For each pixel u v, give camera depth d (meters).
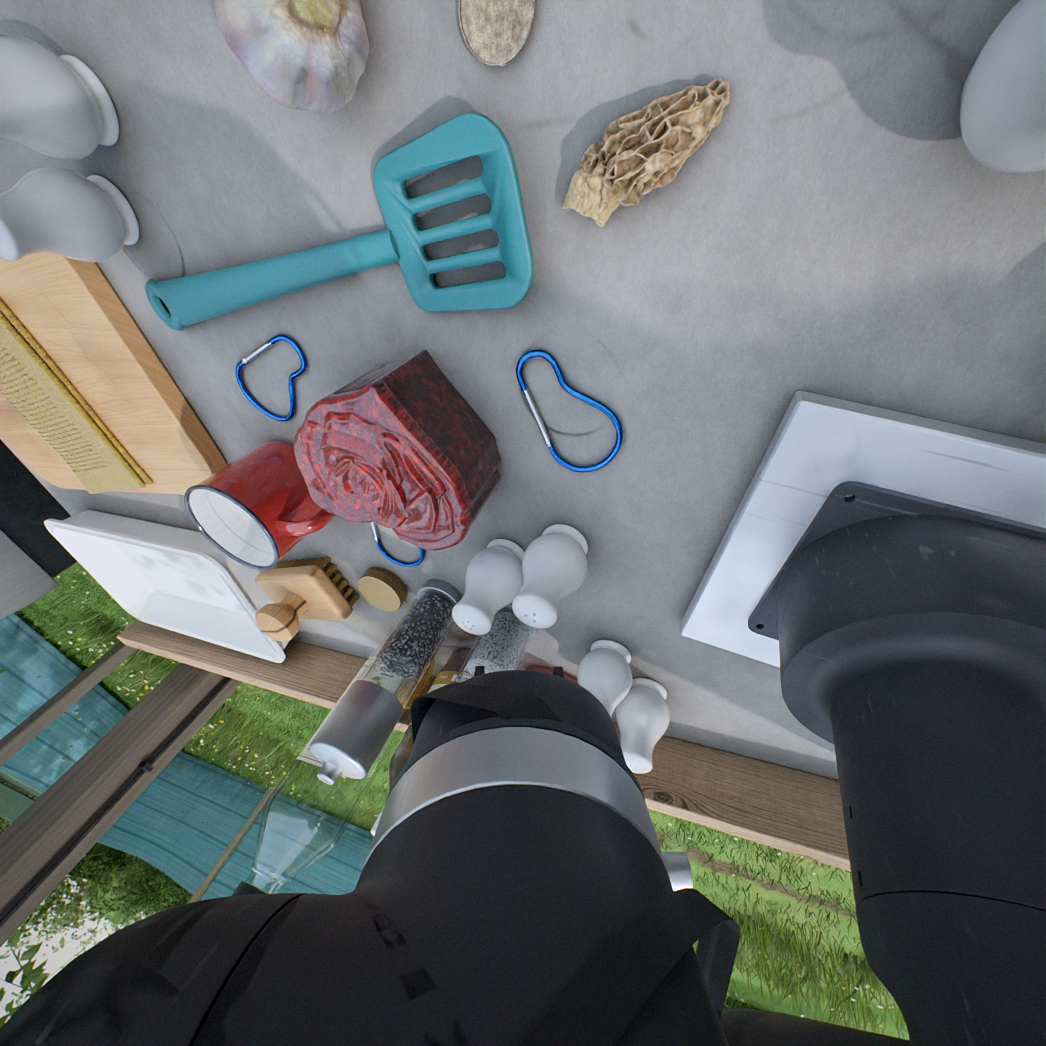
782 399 0.249
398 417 0.268
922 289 0.202
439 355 0.303
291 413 0.377
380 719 0.362
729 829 0.433
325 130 0.242
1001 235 0.184
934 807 0.167
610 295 0.246
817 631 0.230
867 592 0.221
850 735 0.210
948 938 0.142
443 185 0.240
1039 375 0.207
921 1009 0.140
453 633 0.513
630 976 0.067
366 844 7.231
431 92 0.217
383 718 0.364
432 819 0.098
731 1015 0.195
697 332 0.243
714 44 0.178
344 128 0.239
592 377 0.277
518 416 0.311
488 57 0.199
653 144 0.189
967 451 0.221
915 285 0.202
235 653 0.667
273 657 0.623
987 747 0.173
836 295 0.214
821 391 0.241
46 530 0.718
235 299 0.305
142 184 0.298
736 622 0.340
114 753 0.643
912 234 0.193
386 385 0.268
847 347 0.225
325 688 0.600
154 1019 0.062
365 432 0.275
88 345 0.385
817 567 0.256
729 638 0.353
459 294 0.259
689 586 0.355
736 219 0.209
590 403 0.284
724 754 0.475
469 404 0.318
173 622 0.691
